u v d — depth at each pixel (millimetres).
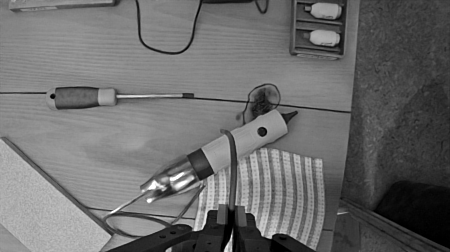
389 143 1193
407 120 1164
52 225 519
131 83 478
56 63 492
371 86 1170
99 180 511
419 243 729
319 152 447
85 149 507
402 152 1188
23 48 497
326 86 429
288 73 436
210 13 441
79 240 515
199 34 449
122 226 518
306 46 414
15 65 504
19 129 521
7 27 495
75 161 513
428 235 880
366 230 1267
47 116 508
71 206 507
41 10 481
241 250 170
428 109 1142
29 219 524
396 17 1108
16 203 524
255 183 470
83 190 519
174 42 457
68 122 504
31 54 496
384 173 1216
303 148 450
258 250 154
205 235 170
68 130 506
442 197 910
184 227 187
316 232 465
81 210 507
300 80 435
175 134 479
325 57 411
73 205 506
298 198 461
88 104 469
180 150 482
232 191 221
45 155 520
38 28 487
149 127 484
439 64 1108
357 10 403
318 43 404
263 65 441
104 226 516
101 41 474
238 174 472
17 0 467
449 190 912
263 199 472
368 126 1198
